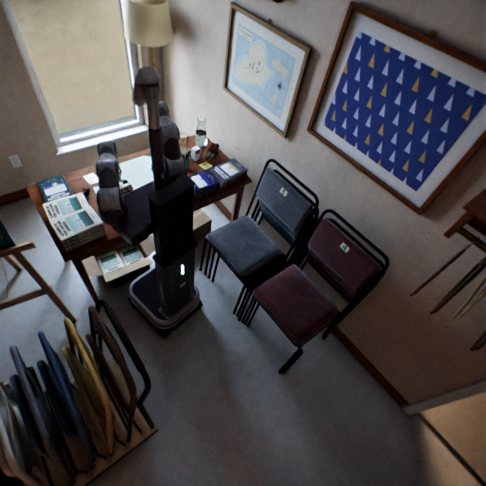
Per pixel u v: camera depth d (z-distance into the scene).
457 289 1.125
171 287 1.846
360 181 1.714
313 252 1.847
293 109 1.854
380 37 1.320
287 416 2.107
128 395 1.944
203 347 2.315
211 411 2.065
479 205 1.047
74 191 2.086
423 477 1.995
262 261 1.943
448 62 1.172
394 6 1.242
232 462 1.910
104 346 2.226
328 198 1.953
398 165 1.494
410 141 1.402
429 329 1.766
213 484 1.834
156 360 2.215
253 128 2.241
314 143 1.857
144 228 1.470
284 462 1.946
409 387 2.094
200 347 2.312
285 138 2.030
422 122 1.330
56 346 2.184
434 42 1.169
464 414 2.269
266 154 2.248
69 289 2.453
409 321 1.856
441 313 1.661
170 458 1.882
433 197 1.413
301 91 1.772
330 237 1.718
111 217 1.412
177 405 2.060
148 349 2.254
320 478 1.920
